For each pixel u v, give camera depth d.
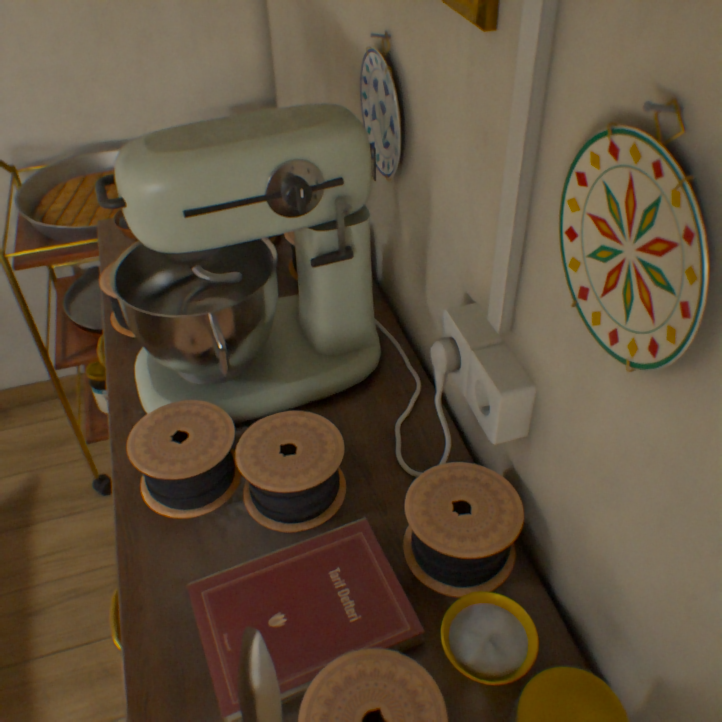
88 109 1.738
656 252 0.472
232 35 1.728
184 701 0.700
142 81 1.734
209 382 0.980
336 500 0.874
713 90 0.408
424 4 0.784
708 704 0.546
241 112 1.853
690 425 0.494
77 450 2.081
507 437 0.757
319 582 0.769
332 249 0.914
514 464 0.820
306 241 0.922
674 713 0.598
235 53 1.756
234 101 1.830
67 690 1.561
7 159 1.756
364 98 1.030
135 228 0.817
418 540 0.779
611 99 0.501
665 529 0.552
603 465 0.623
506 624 0.726
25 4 1.562
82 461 2.049
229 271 1.036
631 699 0.667
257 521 0.855
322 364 1.003
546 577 0.800
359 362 1.010
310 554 0.796
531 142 0.608
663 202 0.453
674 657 0.579
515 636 0.720
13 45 1.605
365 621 0.735
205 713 0.691
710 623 0.522
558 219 0.606
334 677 0.640
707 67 0.409
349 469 0.912
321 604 0.750
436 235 0.906
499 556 0.759
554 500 0.736
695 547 0.519
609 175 0.502
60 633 1.660
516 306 0.723
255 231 0.850
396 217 1.056
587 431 0.637
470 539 0.740
